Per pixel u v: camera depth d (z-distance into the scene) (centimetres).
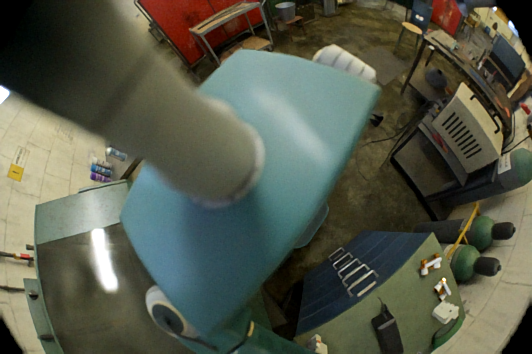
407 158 113.8
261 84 14.9
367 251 73.9
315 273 104.4
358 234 117.4
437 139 66.7
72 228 26.0
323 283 77.2
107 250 62.4
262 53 16.5
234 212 12.2
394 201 120.6
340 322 38.3
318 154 11.6
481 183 38.2
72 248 40.9
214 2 145.7
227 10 144.9
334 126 11.8
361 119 11.3
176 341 54.0
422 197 103.7
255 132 13.4
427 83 112.6
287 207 11.3
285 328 116.6
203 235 12.5
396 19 171.5
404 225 112.2
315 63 14.0
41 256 21.4
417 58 86.2
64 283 26.8
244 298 10.4
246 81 15.6
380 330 27.8
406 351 23.8
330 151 11.4
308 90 13.3
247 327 18.1
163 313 15.0
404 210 115.4
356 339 34.1
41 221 18.4
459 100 39.2
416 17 124.2
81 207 31.1
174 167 6.6
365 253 73.7
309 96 13.1
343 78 12.7
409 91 137.0
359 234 115.2
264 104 14.1
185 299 11.4
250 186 12.3
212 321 10.3
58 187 57.3
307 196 11.1
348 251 98.7
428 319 25.9
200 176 8.3
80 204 31.3
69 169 72.5
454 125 51.3
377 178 130.5
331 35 193.2
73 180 73.7
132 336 39.6
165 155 5.8
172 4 117.7
